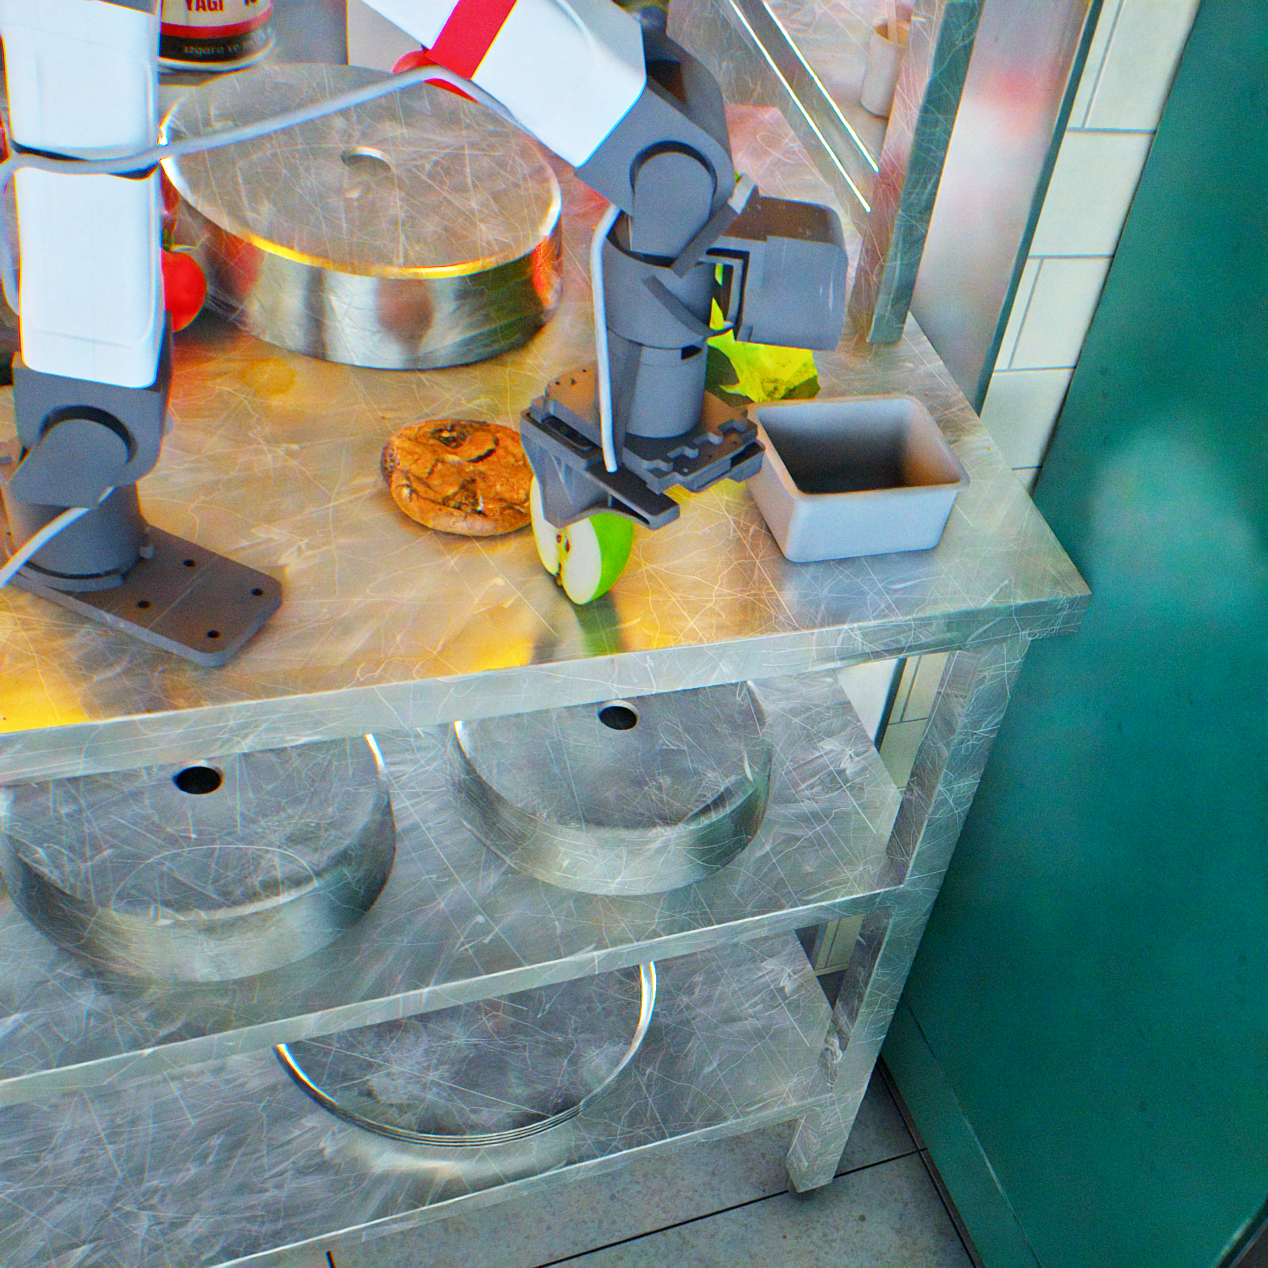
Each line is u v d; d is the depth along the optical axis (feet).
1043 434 4.676
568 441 3.114
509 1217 5.757
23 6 2.324
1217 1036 4.549
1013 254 4.119
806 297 2.953
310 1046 5.016
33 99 2.446
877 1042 5.409
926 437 3.886
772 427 3.779
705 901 4.512
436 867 4.320
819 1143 5.788
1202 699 4.296
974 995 5.734
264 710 3.117
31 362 2.729
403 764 4.479
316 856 3.973
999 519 4.059
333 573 3.329
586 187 4.352
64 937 3.851
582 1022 5.341
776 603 3.656
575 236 4.214
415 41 8.057
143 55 2.425
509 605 3.420
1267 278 3.770
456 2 2.464
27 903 3.854
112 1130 4.764
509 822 4.296
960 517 4.019
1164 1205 4.962
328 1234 4.776
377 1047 5.079
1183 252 3.998
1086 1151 5.294
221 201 3.543
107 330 2.726
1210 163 3.853
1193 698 4.328
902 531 3.816
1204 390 4.037
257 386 3.571
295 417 3.550
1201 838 4.424
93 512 2.982
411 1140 4.926
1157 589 4.364
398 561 3.399
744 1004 5.650
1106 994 4.996
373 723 3.266
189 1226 4.672
